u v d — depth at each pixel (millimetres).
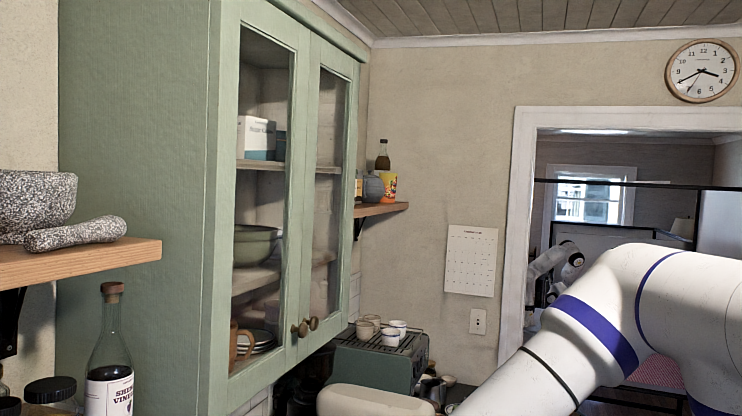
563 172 6968
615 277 710
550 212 7021
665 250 694
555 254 3627
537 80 2283
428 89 2425
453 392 2328
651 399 4787
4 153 850
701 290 594
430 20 2148
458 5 1949
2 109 843
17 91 864
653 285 651
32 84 887
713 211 3642
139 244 776
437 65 2408
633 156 6713
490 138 2352
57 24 924
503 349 2357
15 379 896
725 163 6048
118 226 759
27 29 874
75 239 693
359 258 2544
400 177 2484
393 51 2466
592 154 6853
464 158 2390
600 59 2206
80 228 705
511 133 2324
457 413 701
